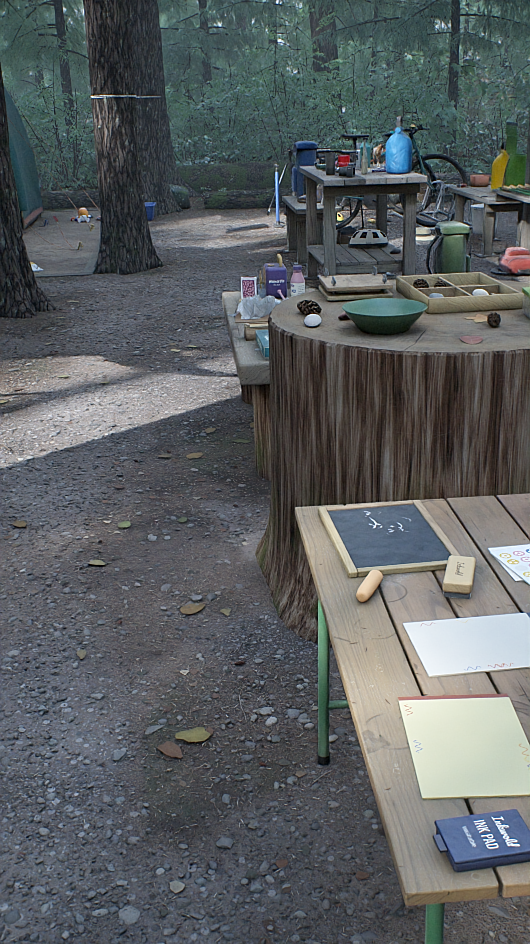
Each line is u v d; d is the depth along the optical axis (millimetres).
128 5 7242
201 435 3961
